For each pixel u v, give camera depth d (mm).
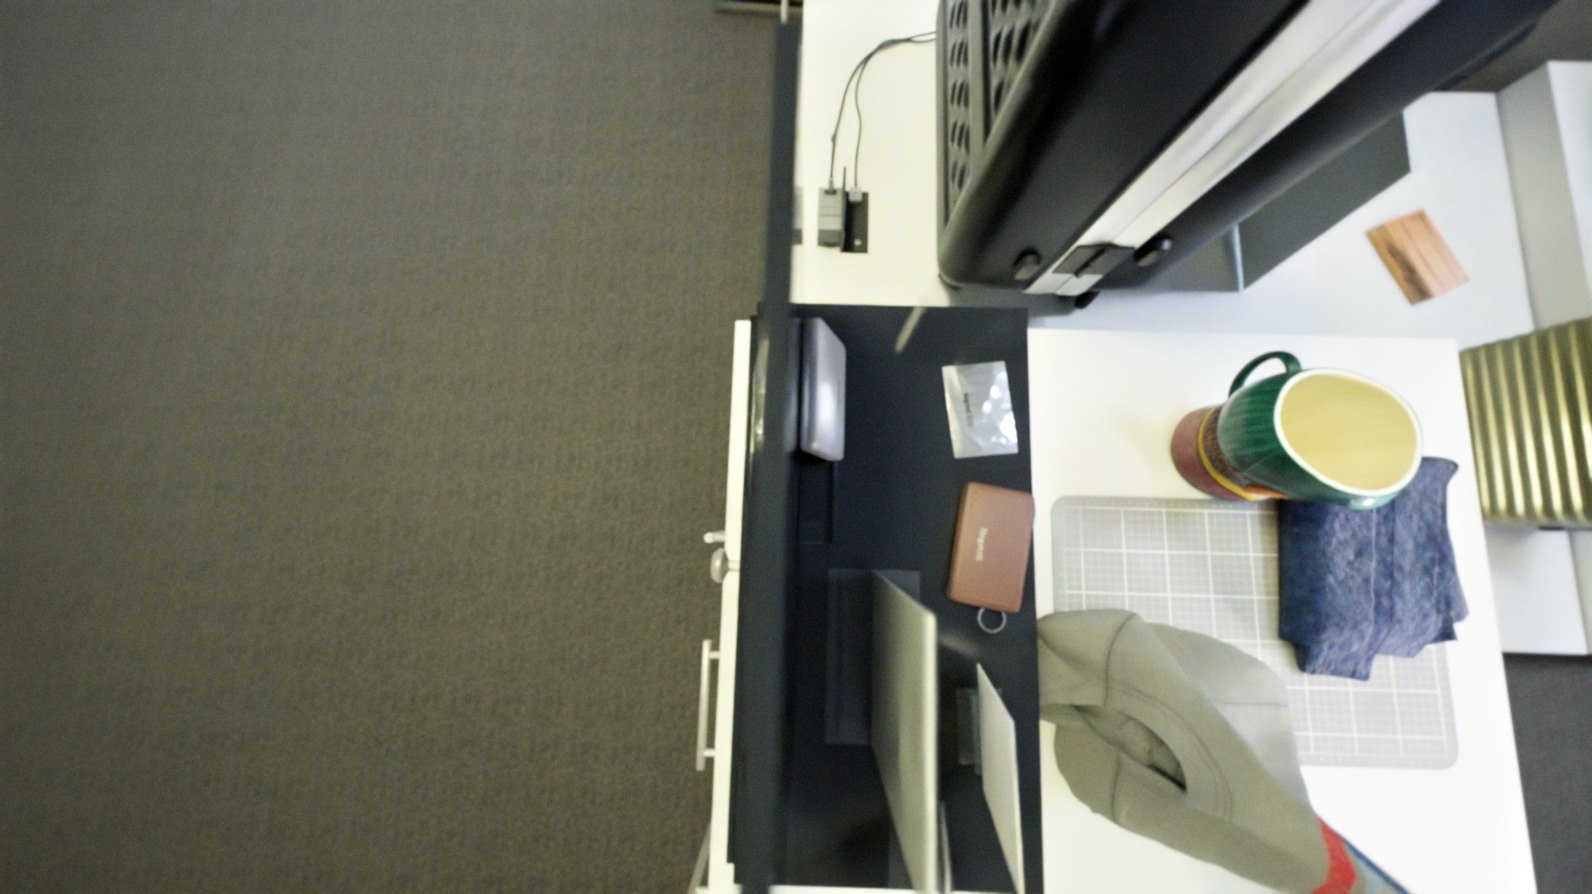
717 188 1716
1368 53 293
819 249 728
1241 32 287
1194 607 581
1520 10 273
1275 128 349
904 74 764
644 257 1685
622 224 1701
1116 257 518
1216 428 530
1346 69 303
